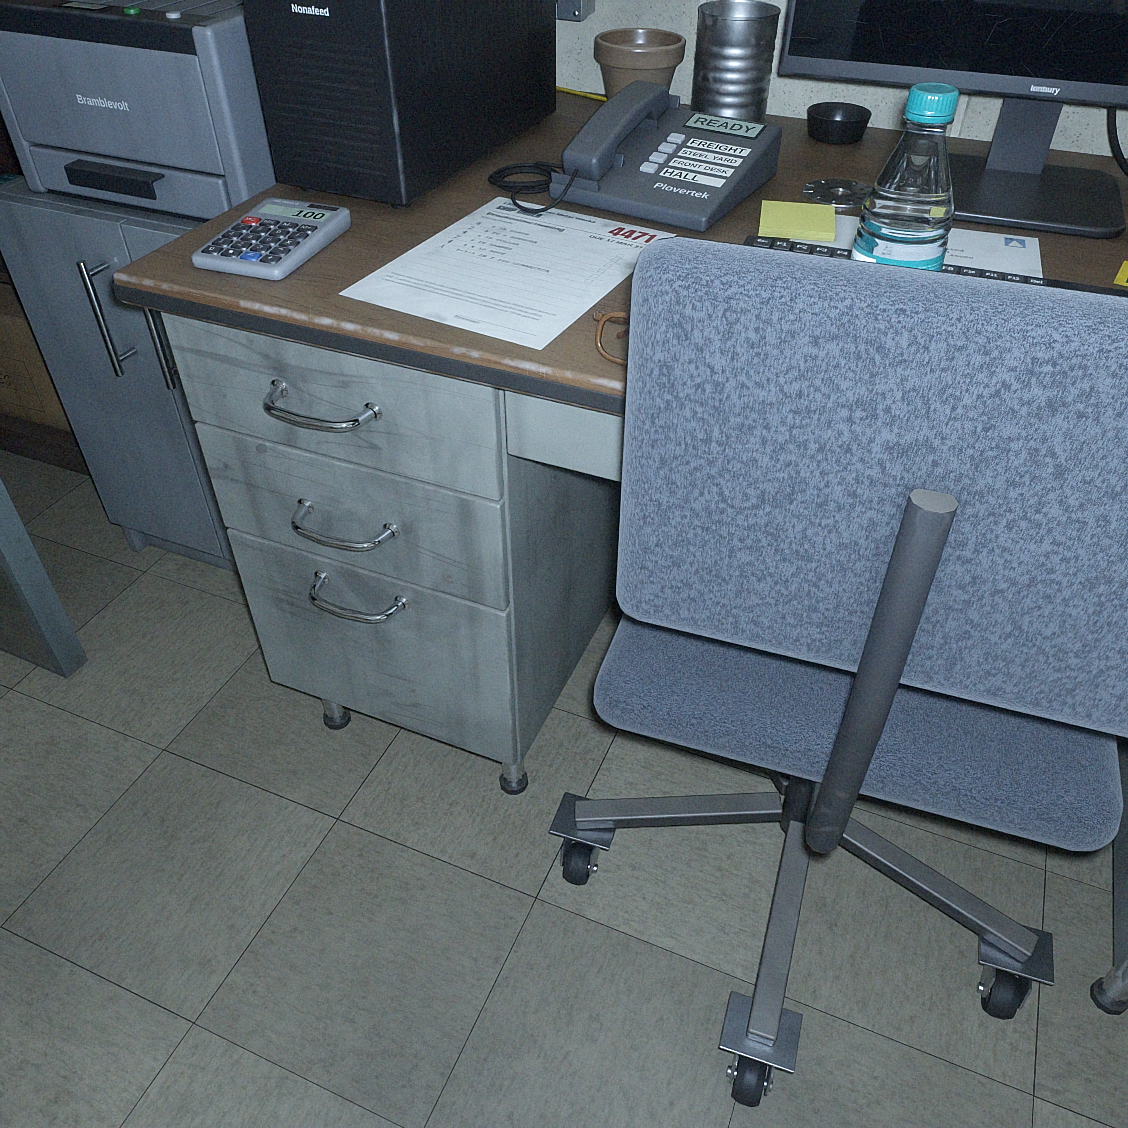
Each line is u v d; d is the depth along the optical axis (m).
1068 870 1.269
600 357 0.788
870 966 1.170
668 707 0.852
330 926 1.209
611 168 1.039
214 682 1.517
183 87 1.106
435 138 1.019
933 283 0.510
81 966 1.170
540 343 0.805
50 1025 1.116
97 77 1.146
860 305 0.516
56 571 1.716
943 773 0.795
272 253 0.908
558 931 1.204
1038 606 0.596
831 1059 1.089
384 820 1.326
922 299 0.507
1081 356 0.492
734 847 1.295
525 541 1.028
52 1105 1.051
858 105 1.215
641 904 1.232
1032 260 0.930
